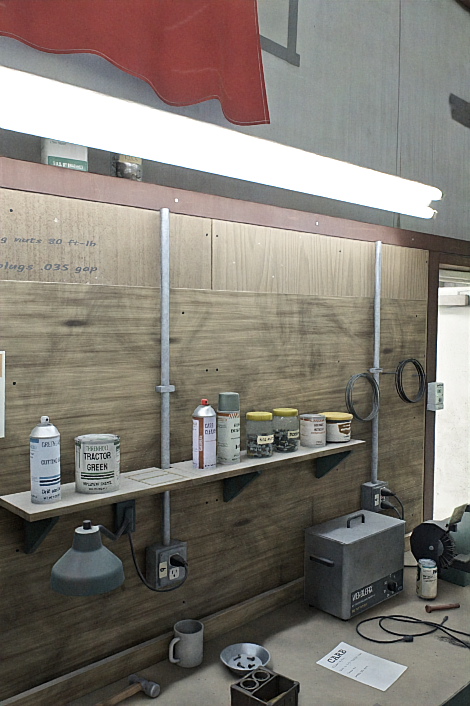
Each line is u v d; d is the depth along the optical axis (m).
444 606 1.999
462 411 3.710
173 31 1.878
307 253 2.132
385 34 2.711
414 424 2.642
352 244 2.298
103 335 1.612
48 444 1.381
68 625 1.583
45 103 1.343
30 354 1.482
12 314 1.448
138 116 1.435
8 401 1.451
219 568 1.925
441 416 3.818
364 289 2.361
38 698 1.460
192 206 1.787
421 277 2.626
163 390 1.700
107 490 1.476
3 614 1.467
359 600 1.940
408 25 2.837
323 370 2.219
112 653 1.676
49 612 1.546
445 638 1.824
